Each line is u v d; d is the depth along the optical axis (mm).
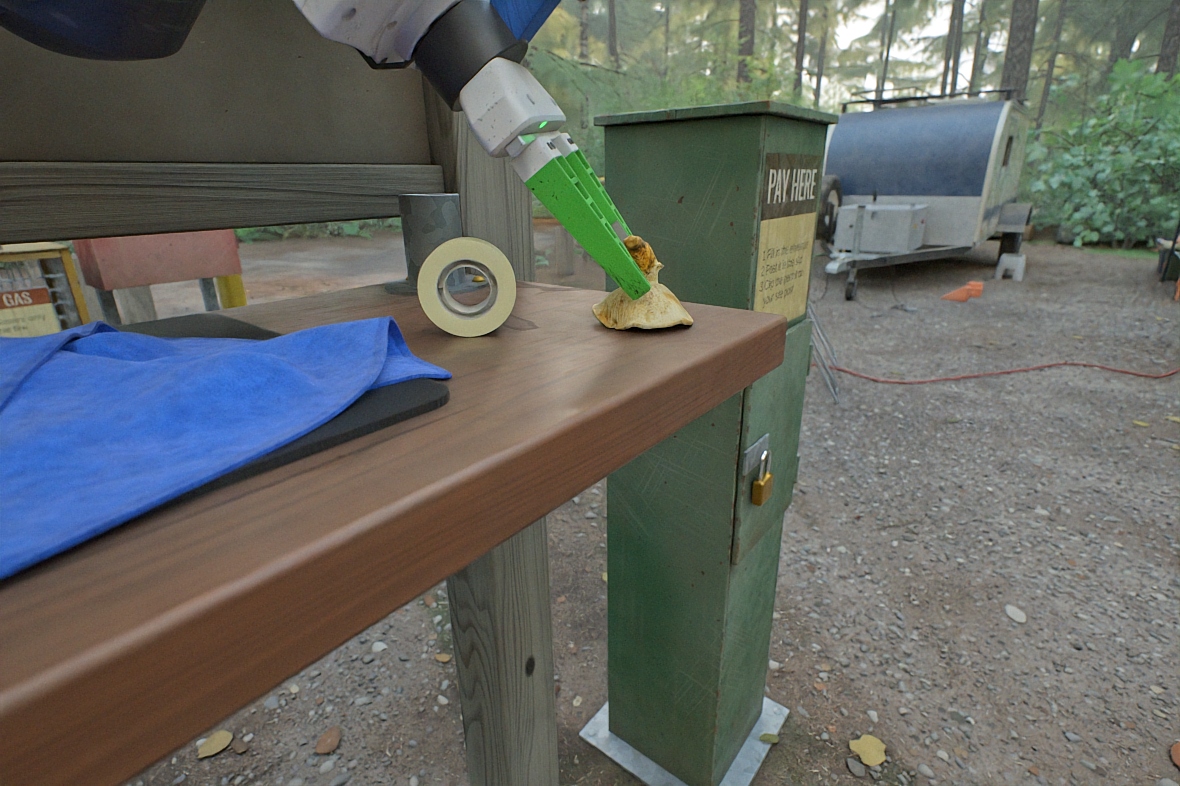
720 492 810
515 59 322
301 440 198
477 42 291
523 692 795
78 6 225
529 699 810
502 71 285
